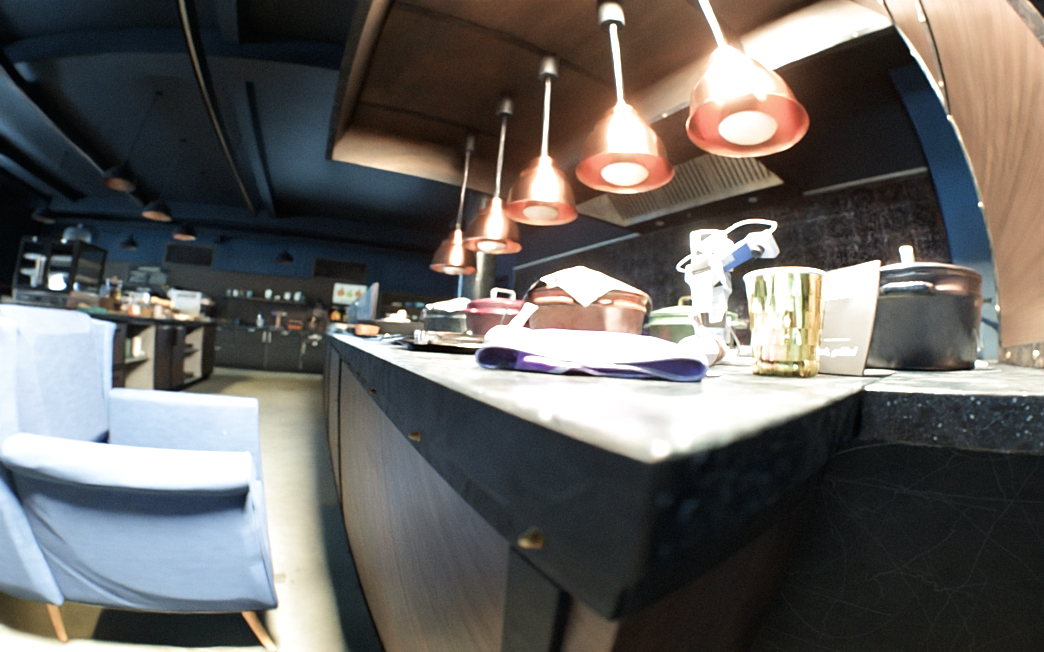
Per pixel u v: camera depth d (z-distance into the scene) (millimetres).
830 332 278
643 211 3146
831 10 630
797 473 103
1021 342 256
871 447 161
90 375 588
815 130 1990
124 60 1122
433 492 244
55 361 428
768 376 255
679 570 98
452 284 8222
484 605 163
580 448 80
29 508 223
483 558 169
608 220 3319
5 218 2345
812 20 706
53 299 1172
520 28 1161
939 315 245
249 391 3804
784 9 778
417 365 239
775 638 163
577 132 1907
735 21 928
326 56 1814
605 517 69
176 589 383
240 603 460
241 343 5475
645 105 1453
